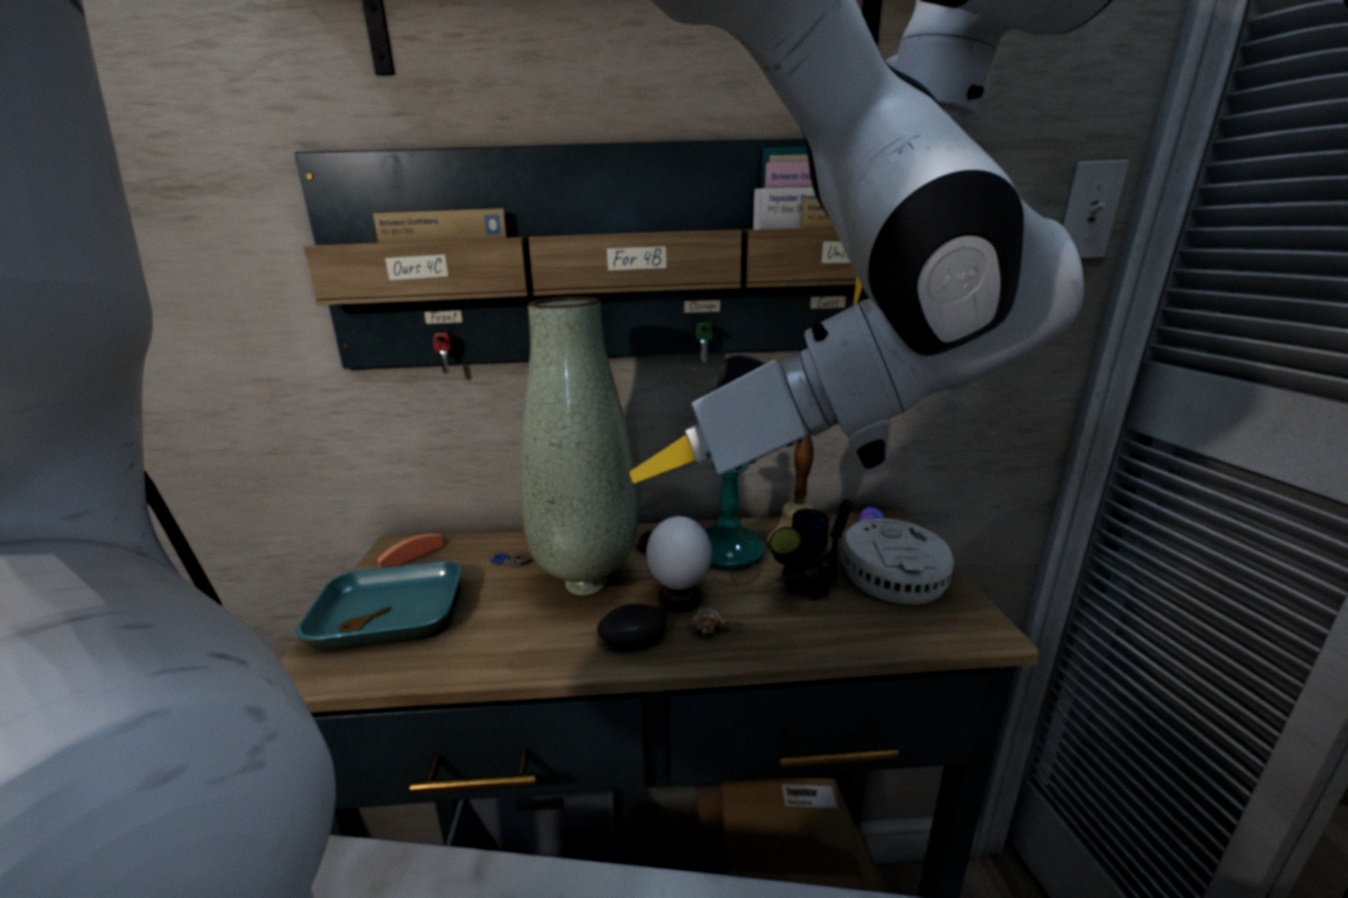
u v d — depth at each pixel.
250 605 0.863
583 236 0.655
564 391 0.554
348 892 0.435
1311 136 0.621
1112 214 0.723
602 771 0.585
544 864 0.449
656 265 0.671
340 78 0.631
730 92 0.656
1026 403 0.815
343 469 0.794
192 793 0.116
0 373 0.134
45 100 0.132
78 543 0.178
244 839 0.122
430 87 0.639
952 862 0.682
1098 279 0.757
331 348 0.735
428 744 0.560
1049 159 0.701
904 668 0.556
